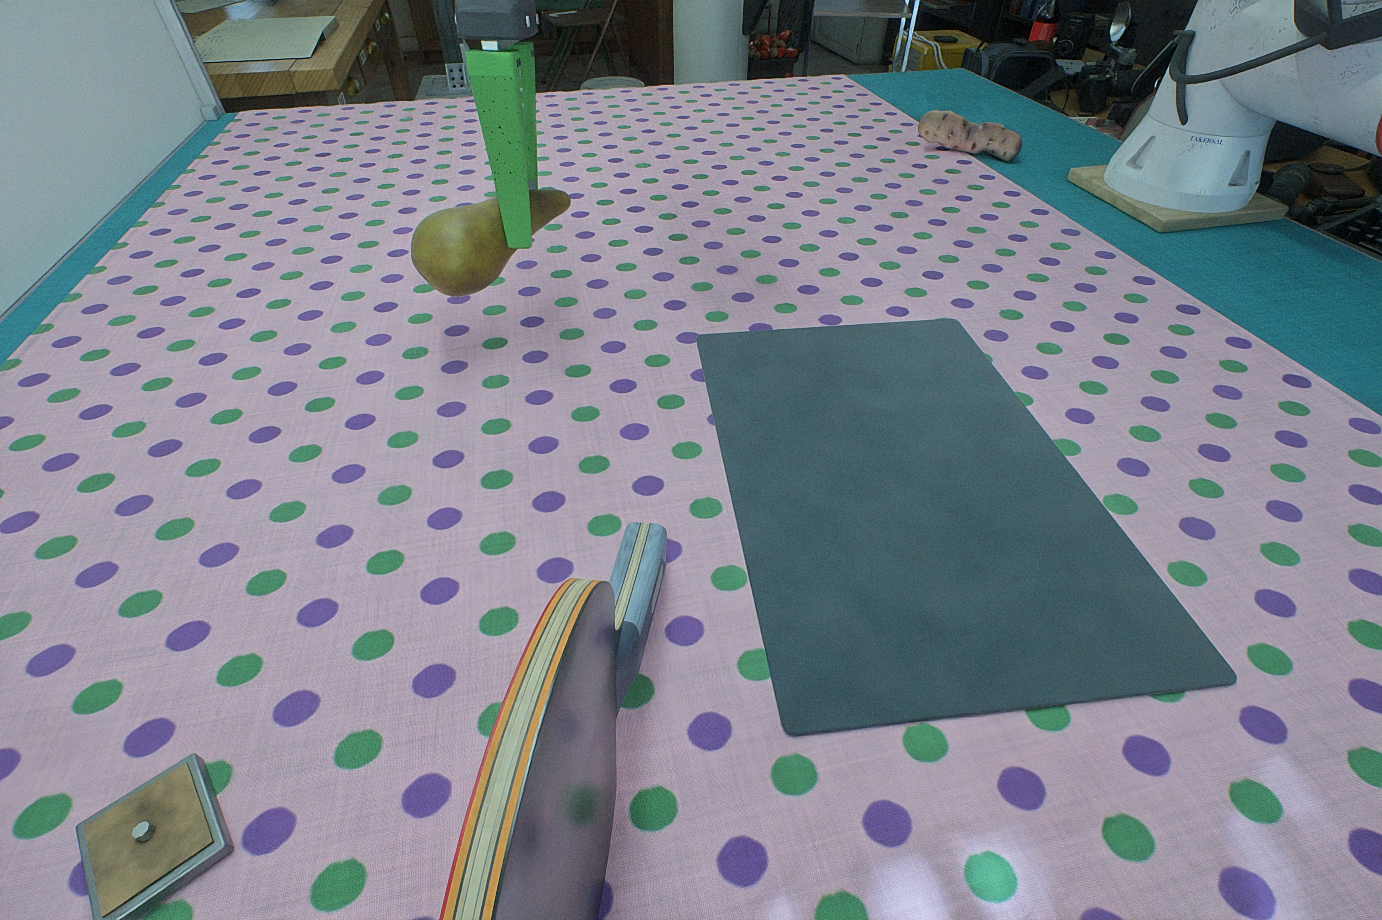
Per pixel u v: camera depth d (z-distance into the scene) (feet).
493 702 1.023
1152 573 1.190
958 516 1.293
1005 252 2.161
